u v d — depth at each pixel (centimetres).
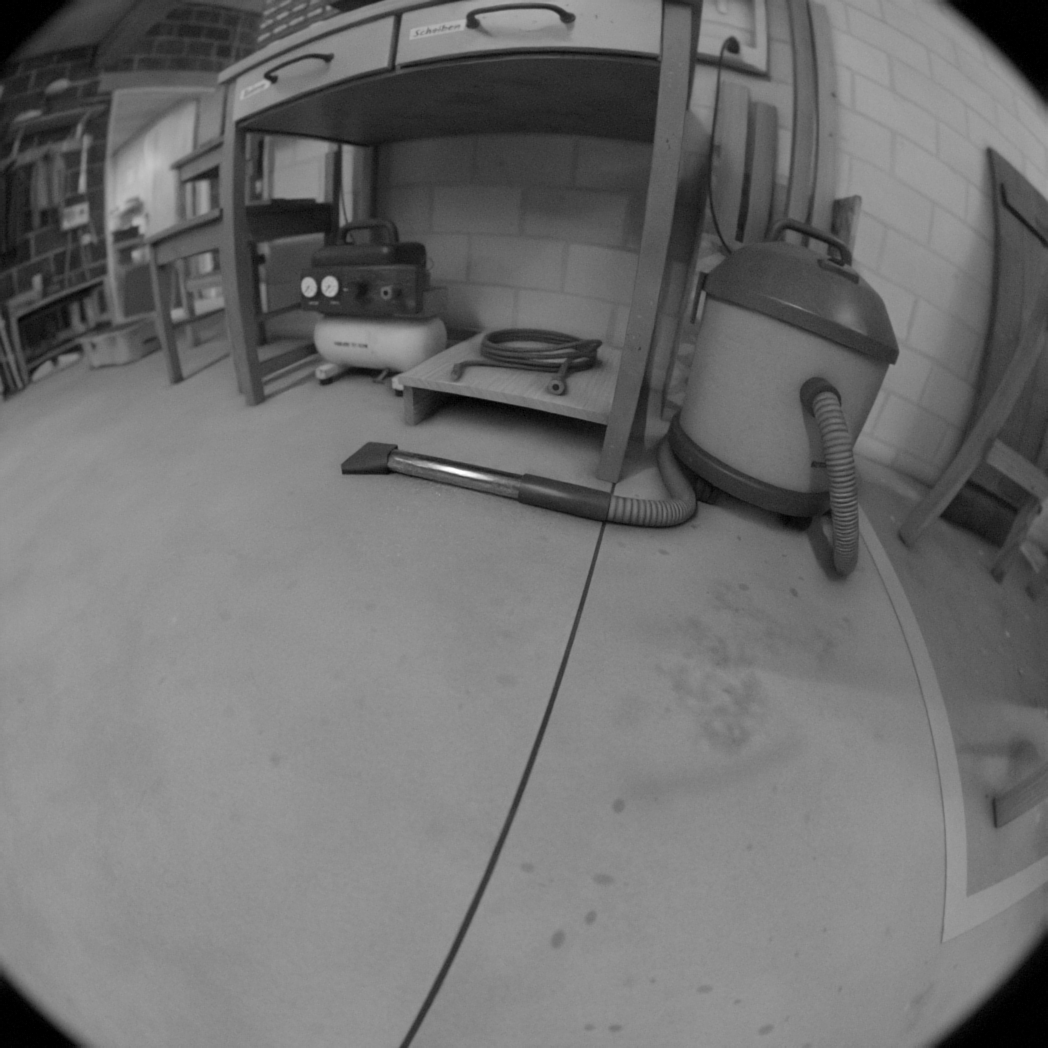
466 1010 13.7
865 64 26.4
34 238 94.9
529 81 39.0
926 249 51.6
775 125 50.9
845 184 53.7
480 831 25.4
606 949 17.8
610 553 51.4
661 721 33.5
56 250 117.4
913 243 52.9
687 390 61.5
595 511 54.2
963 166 29.1
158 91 107.6
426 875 22.2
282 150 87.5
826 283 35.4
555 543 52.2
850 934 13.6
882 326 34.9
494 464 66.1
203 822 21.4
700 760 30.3
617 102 43.1
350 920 18.4
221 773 25.2
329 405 81.5
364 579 44.8
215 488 56.0
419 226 96.5
